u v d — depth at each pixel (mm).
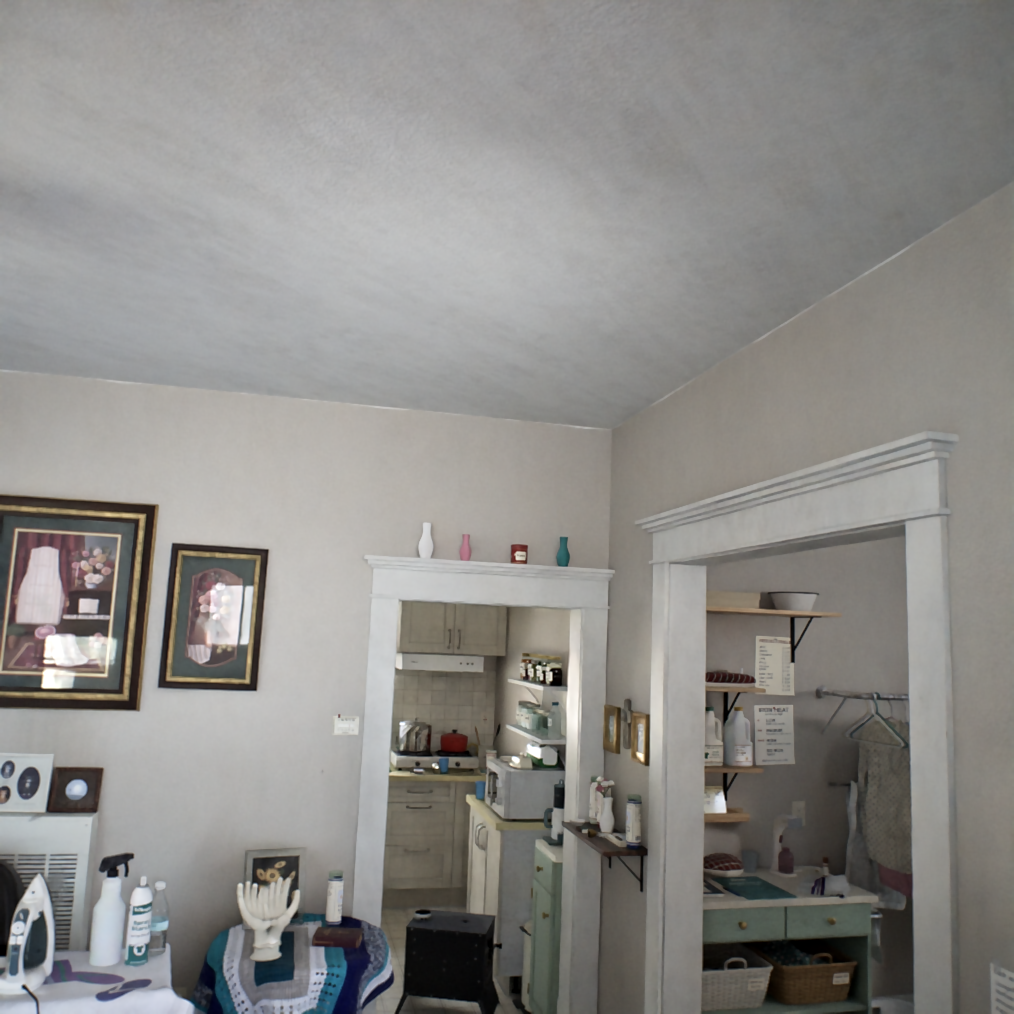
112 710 3512
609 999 3707
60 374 3654
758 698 4215
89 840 3344
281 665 3722
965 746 1871
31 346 3287
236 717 3652
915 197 1939
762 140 1748
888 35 1427
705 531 3117
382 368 3393
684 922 3266
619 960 3635
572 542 4100
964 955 1823
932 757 1937
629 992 3508
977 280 1937
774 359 2779
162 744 3571
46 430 3627
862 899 3654
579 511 4129
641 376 3356
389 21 1449
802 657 4299
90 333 3110
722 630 4218
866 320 2325
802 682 4280
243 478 3789
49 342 3231
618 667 3904
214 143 1842
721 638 4211
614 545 4070
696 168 1864
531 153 1834
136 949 2498
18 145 1874
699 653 3425
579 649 4047
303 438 3872
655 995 3225
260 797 3631
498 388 3602
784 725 4226
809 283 2429
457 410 3986
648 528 3560
